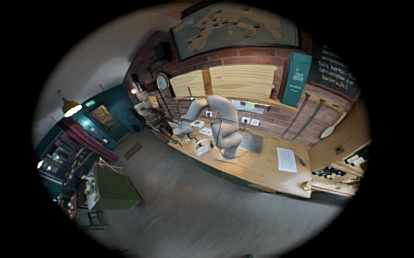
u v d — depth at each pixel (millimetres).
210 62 438
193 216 710
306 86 198
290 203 476
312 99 218
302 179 297
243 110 690
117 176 1009
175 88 631
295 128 463
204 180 1236
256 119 679
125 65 700
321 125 256
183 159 1667
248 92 360
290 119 452
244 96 395
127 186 983
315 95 184
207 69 510
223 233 398
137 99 1906
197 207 843
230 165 596
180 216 712
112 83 1208
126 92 2047
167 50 384
